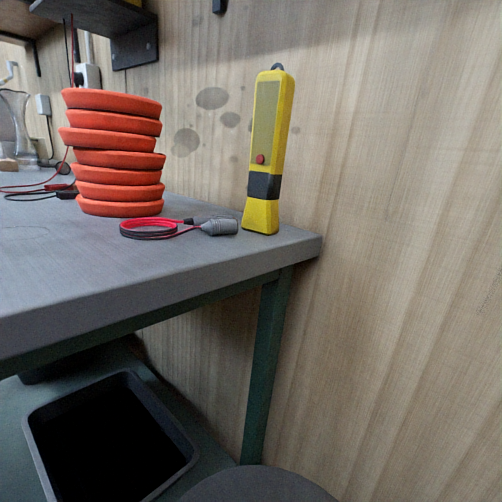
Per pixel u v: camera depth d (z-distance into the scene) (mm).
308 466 674
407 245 418
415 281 421
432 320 417
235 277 372
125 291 267
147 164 471
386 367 483
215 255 354
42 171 979
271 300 531
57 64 1182
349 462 585
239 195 632
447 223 378
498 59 311
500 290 355
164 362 1115
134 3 659
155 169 491
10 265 278
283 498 410
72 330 245
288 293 545
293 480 435
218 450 860
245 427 687
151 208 504
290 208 546
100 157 439
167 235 415
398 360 466
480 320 377
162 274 292
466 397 409
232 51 557
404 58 370
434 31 343
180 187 780
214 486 418
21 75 1569
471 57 326
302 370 619
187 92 674
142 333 1207
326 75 443
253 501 403
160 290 295
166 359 1096
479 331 380
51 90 1300
